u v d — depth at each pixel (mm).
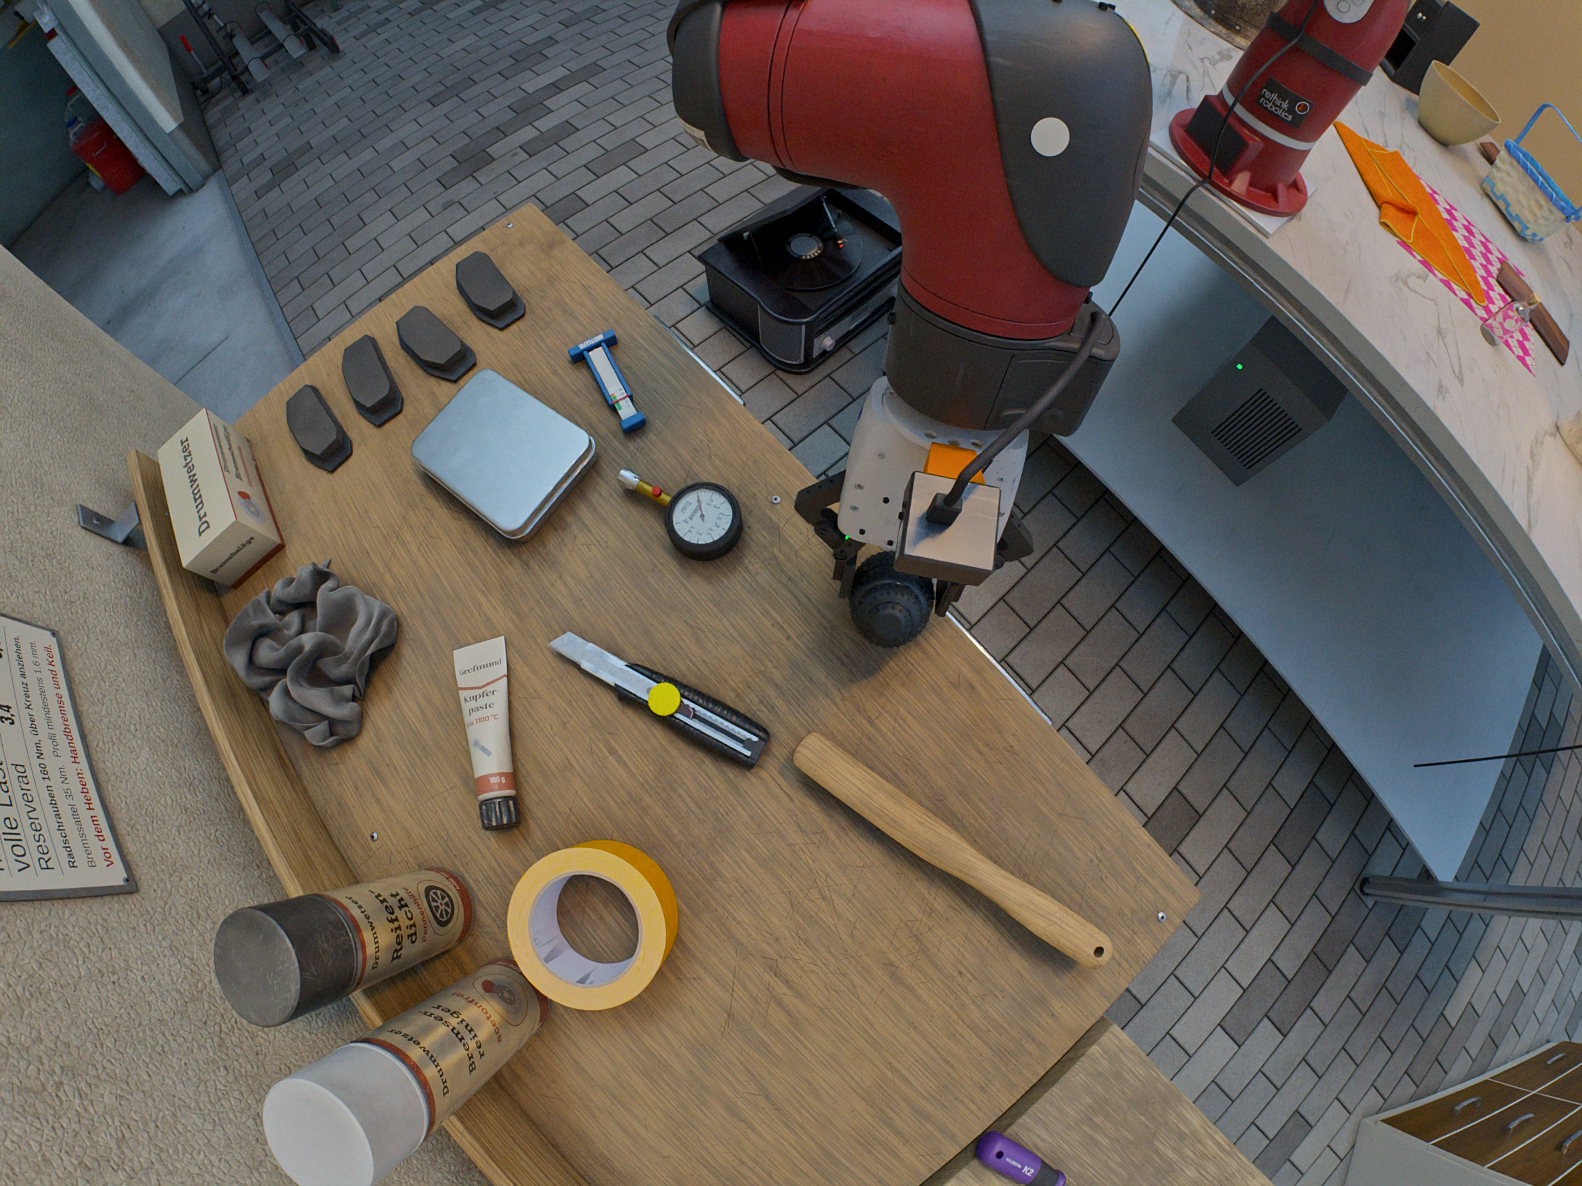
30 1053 130
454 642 484
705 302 1626
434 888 387
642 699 460
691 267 1663
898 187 220
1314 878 1184
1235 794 1252
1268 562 1172
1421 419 556
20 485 324
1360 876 1180
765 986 412
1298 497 1221
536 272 601
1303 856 1202
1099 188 186
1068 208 192
